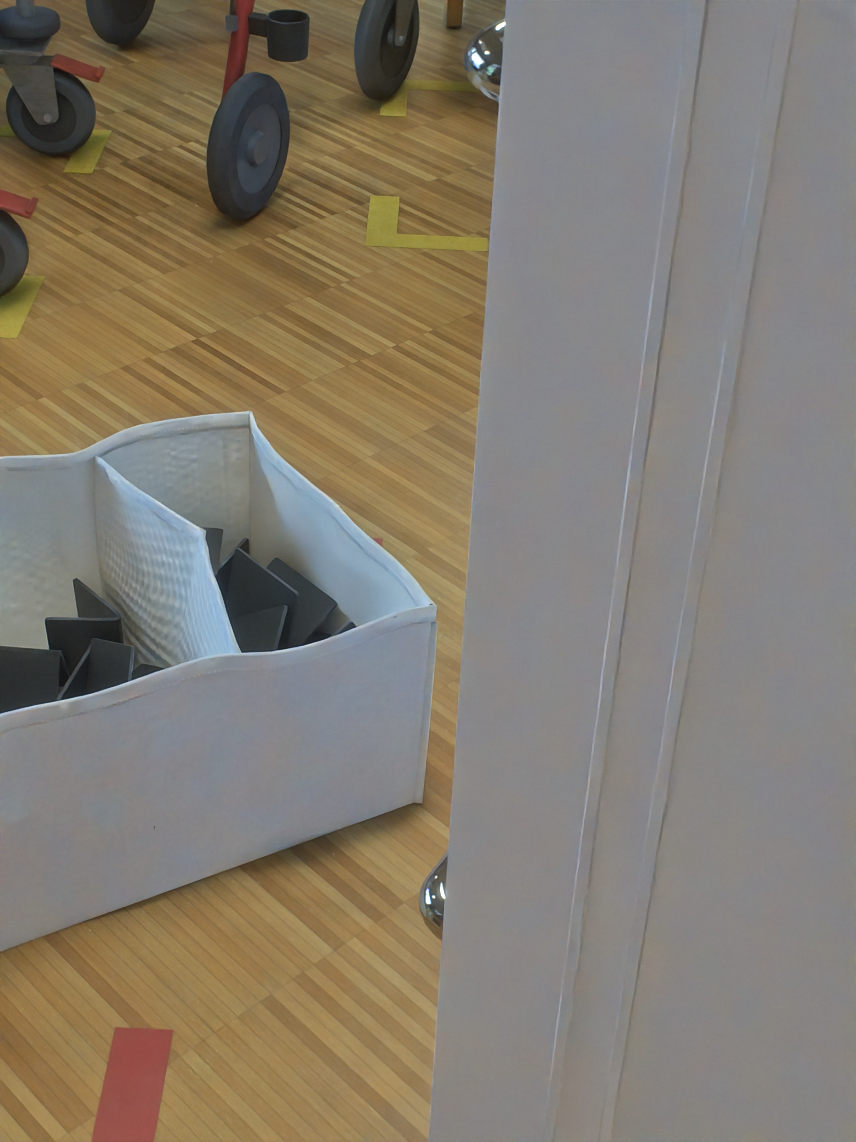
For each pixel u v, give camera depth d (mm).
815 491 616
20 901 1213
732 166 572
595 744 732
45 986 1199
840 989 728
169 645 1387
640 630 690
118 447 1437
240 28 2181
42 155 2413
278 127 2254
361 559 1337
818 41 537
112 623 1409
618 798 741
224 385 1901
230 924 1253
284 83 2687
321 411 1863
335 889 1286
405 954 1236
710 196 582
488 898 818
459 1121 919
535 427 668
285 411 1859
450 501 1726
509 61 597
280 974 1216
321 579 1413
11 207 1965
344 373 1934
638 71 574
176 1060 1152
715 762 703
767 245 580
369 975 1219
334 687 1246
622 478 658
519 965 830
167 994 1198
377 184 2376
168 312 2038
